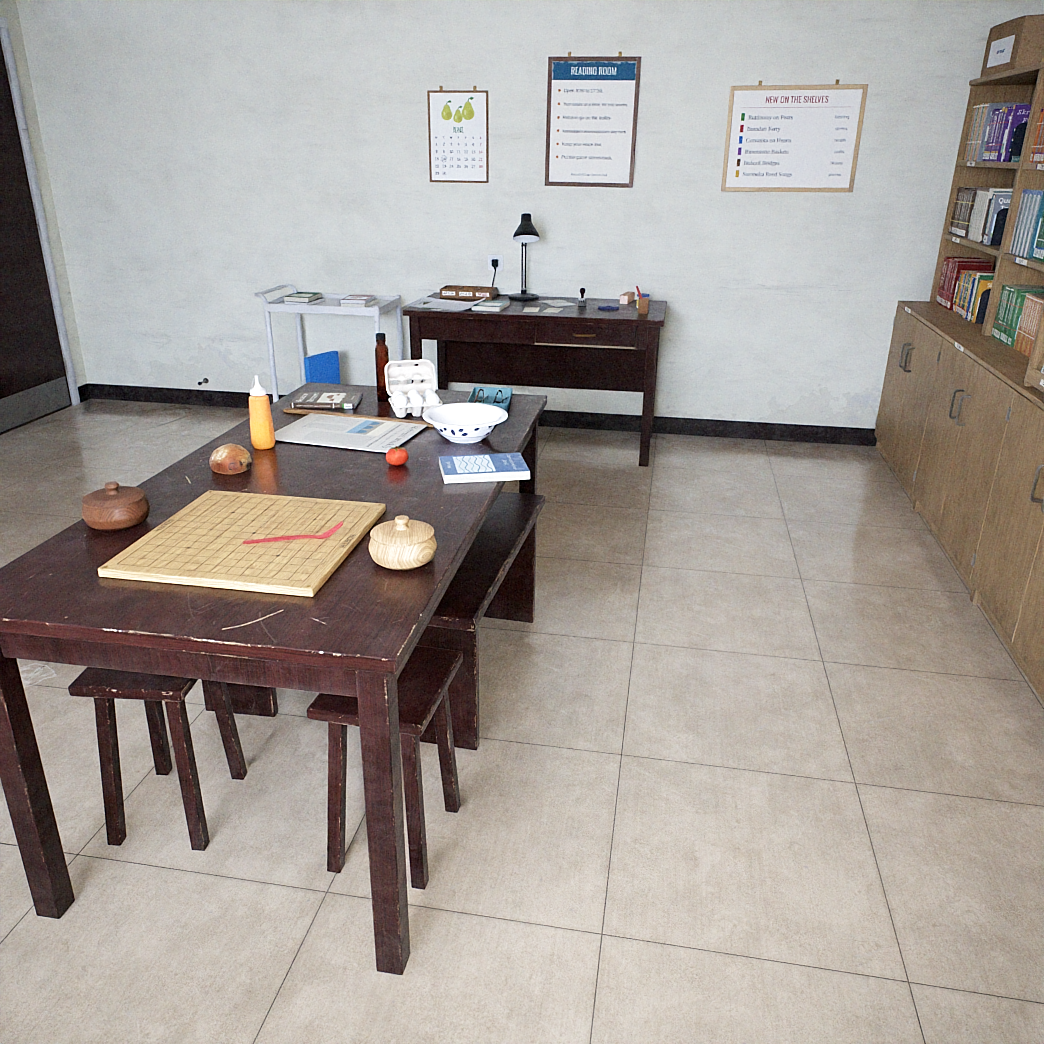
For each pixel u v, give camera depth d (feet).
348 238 16.335
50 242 17.081
